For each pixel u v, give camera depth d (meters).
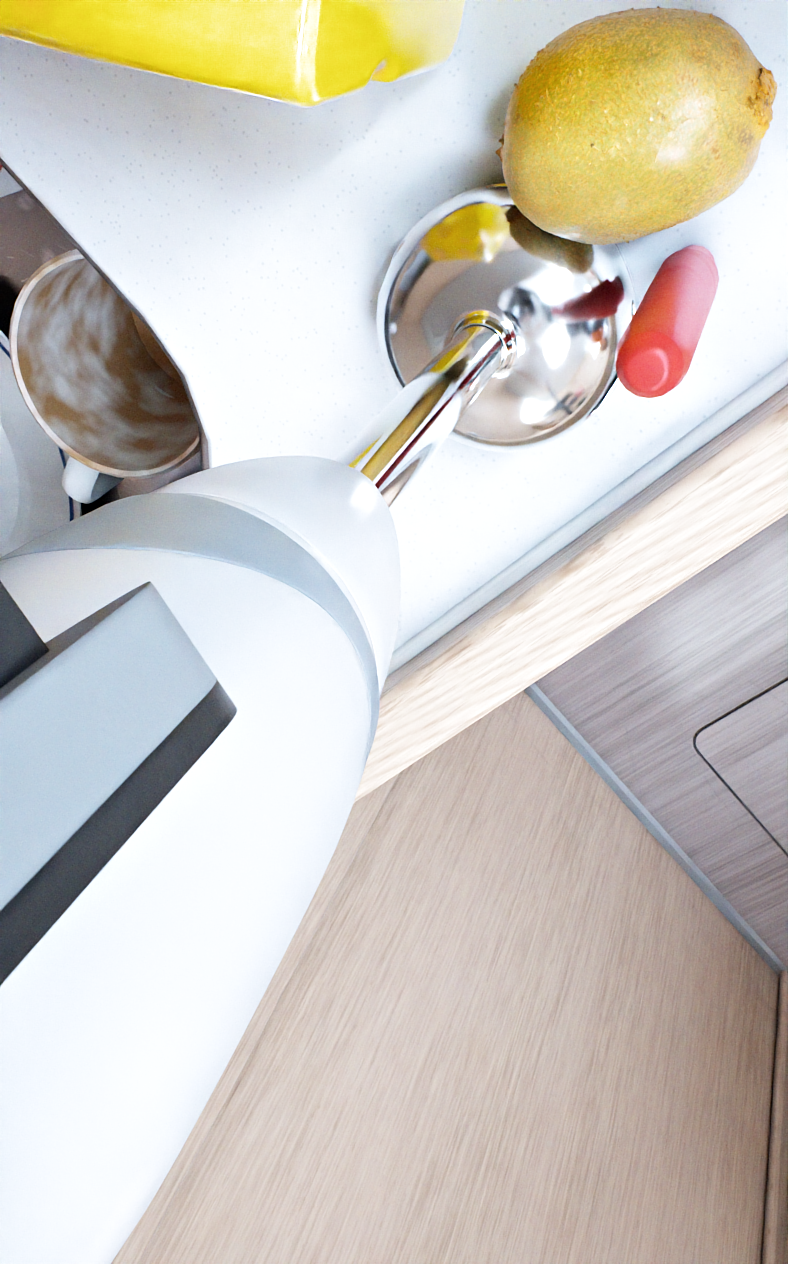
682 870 1.464
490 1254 0.942
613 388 0.311
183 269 0.343
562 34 0.266
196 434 0.498
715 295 0.306
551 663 0.344
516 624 0.341
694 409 0.320
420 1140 0.951
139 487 0.583
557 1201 1.024
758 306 0.305
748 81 0.253
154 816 0.109
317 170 0.320
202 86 0.319
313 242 0.329
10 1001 0.091
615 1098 1.149
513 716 1.372
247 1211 0.812
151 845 0.107
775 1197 1.233
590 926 1.266
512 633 0.343
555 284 0.287
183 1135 0.110
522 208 0.274
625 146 0.252
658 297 0.252
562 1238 1.006
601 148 0.254
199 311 0.348
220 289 0.343
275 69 0.211
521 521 0.349
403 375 0.309
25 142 0.340
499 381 0.297
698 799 1.431
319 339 0.341
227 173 0.328
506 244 0.287
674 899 1.415
